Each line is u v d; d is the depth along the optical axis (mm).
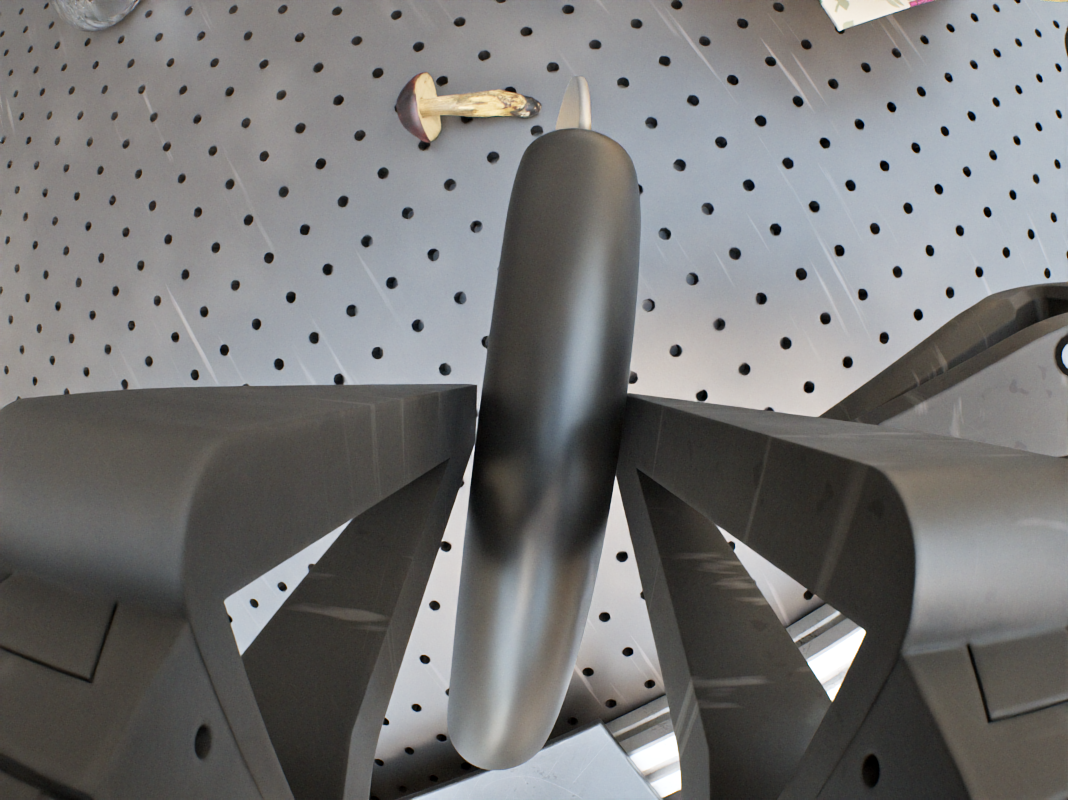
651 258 307
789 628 327
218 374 328
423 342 319
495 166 305
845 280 303
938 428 82
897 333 305
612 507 326
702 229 304
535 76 297
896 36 279
